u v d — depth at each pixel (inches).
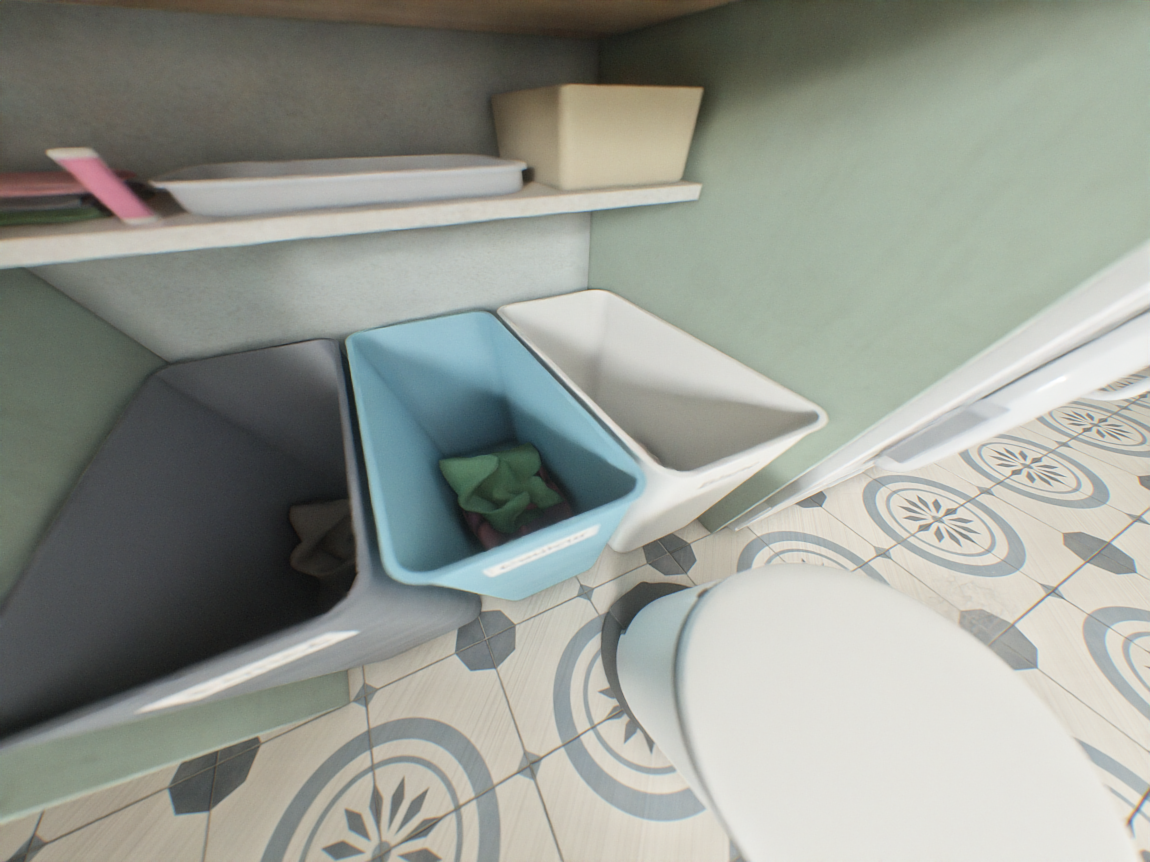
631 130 12.88
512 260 23.84
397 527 11.44
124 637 10.90
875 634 10.30
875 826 7.48
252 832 16.95
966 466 34.29
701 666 9.82
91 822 17.28
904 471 19.15
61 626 9.71
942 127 8.69
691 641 10.38
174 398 17.82
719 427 20.92
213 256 17.24
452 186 12.18
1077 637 22.99
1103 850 7.31
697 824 17.02
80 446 13.53
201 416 18.98
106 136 13.11
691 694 9.40
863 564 26.93
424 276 22.30
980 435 14.30
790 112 11.25
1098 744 19.07
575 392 16.10
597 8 11.80
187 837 16.84
